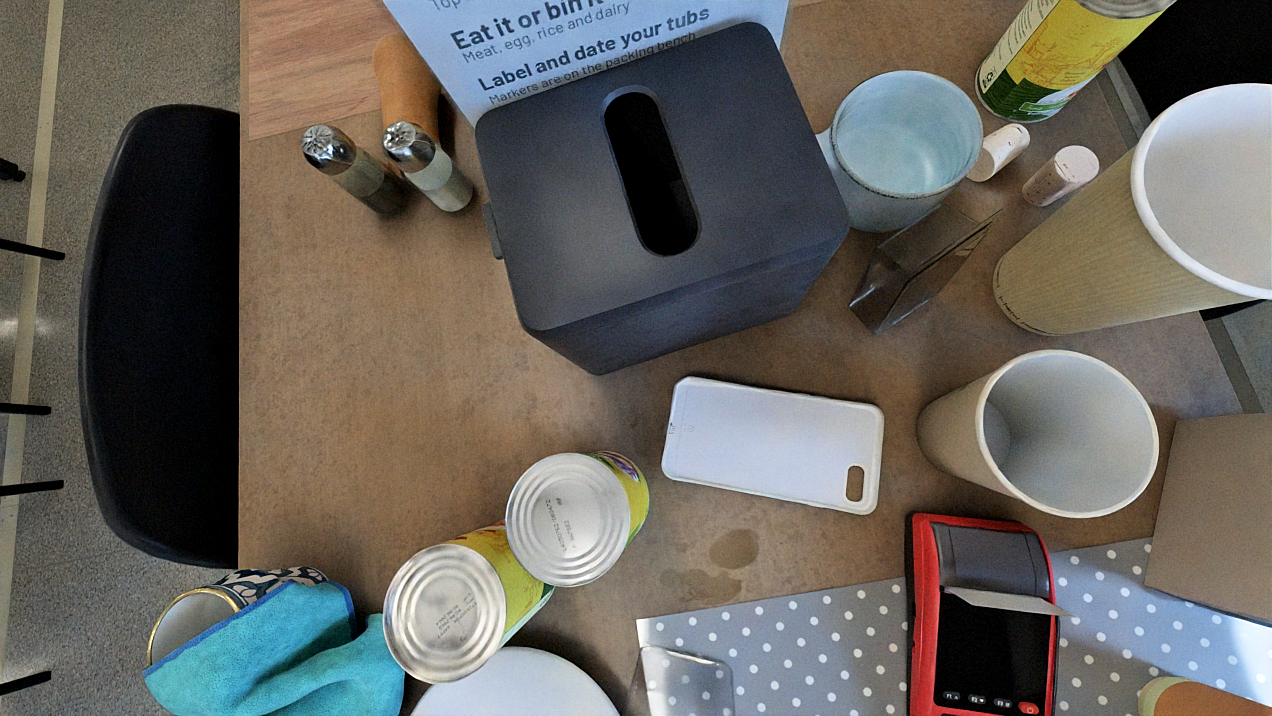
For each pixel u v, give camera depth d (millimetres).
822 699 333
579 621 360
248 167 474
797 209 247
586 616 360
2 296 1383
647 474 376
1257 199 269
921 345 373
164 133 447
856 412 365
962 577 300
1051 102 375
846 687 333
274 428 417
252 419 421
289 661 329
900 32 427
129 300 416
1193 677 313
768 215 248
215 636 295
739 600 351
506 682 347
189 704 292
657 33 277
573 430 389
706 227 251
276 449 413
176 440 417
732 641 346
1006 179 391
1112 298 278
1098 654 321
